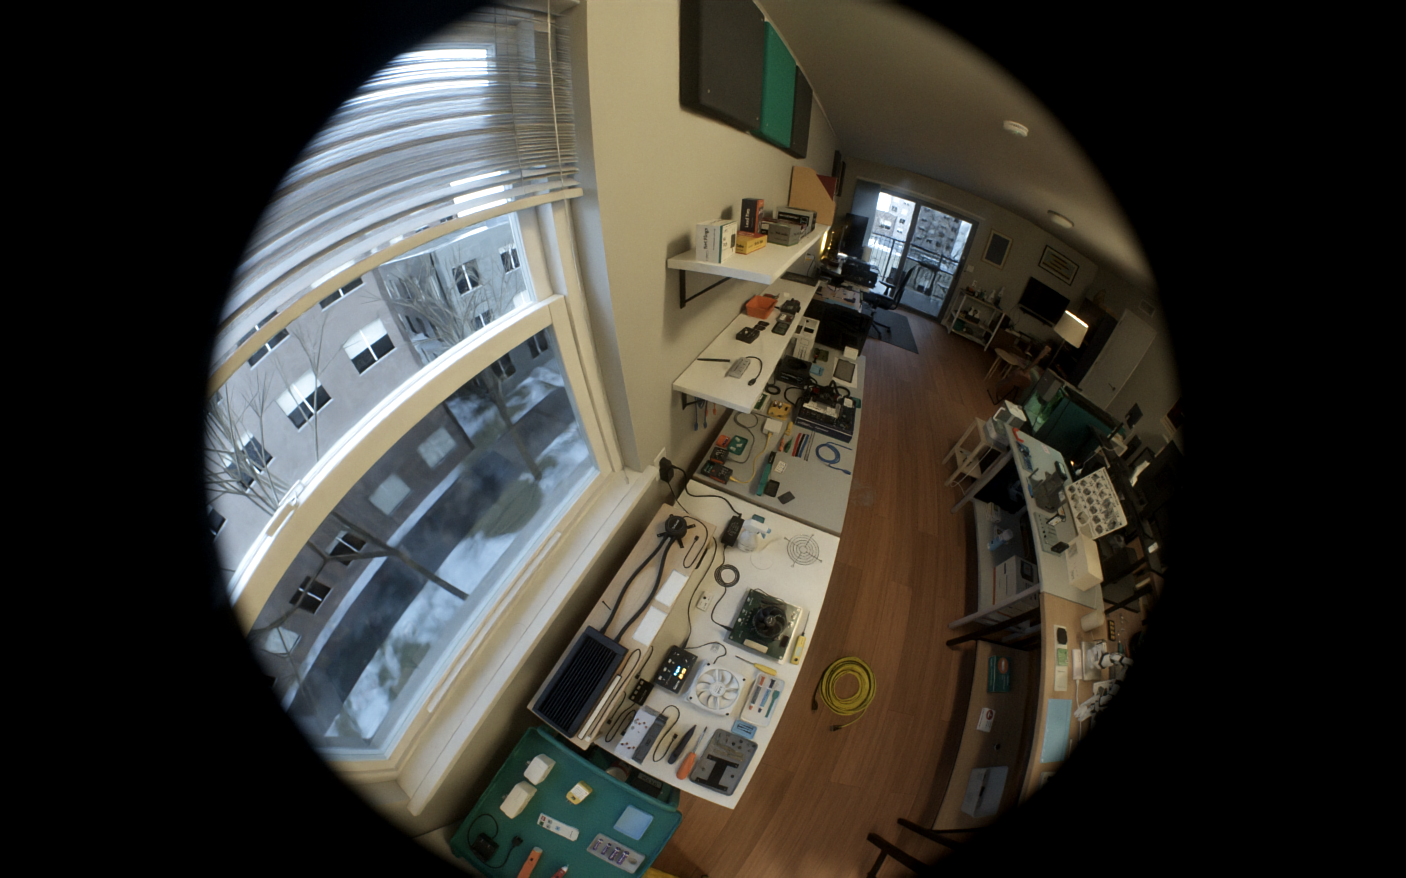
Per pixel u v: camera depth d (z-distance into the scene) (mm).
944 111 722
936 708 1004
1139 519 509
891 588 1538
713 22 255
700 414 1262
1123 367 1616
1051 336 3152
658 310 693
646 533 884
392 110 97
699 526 902
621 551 1001
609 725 608
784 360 1607
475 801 450
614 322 568
